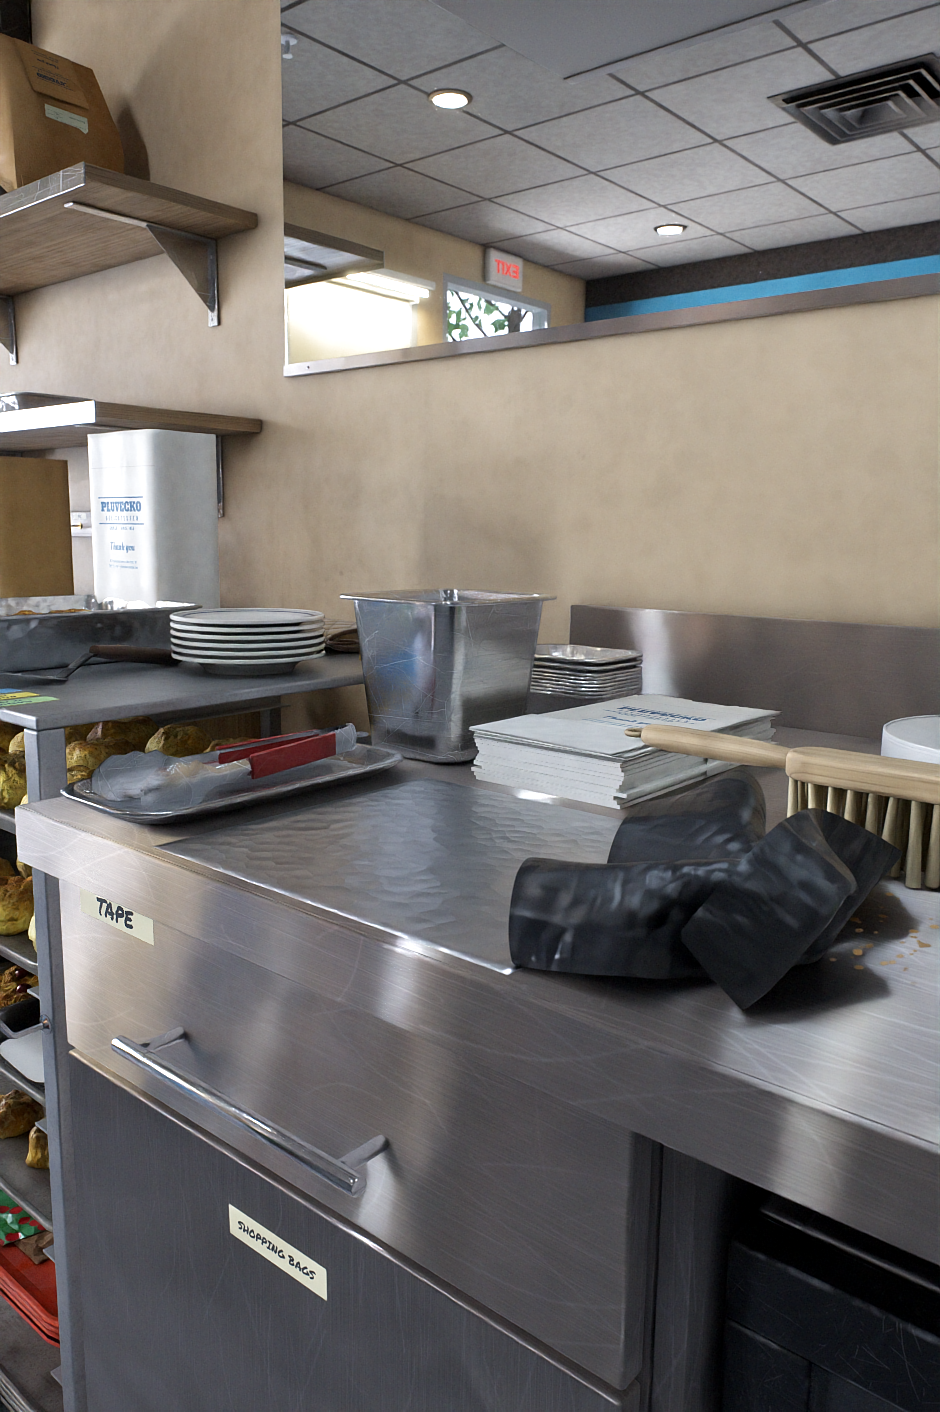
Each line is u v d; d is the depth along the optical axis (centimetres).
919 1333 44.9
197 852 68.8
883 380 107.2
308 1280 66.9
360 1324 64.0
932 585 106.4
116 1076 81.2
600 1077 45.9
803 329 111.9
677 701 105.1
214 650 106.0
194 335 180.4
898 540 108.0
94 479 135.5
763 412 115.8
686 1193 49.6
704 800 61.2
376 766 87.8
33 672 109.2
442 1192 57.8
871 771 63.9
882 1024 45.9
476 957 52.5
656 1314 51.6
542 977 50.3
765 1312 49.7
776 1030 45.2
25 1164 108.2
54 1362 112.0
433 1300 59.3
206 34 169.2
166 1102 75.9
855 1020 46.2
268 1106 67.6
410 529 152.7
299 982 59.1
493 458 141.2
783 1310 49.1
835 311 109.5
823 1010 47.2
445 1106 56.8
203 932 64.8
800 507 114.4
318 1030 63.3
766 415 115.7
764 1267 49.5
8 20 198.5
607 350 127.8
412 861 67.5
